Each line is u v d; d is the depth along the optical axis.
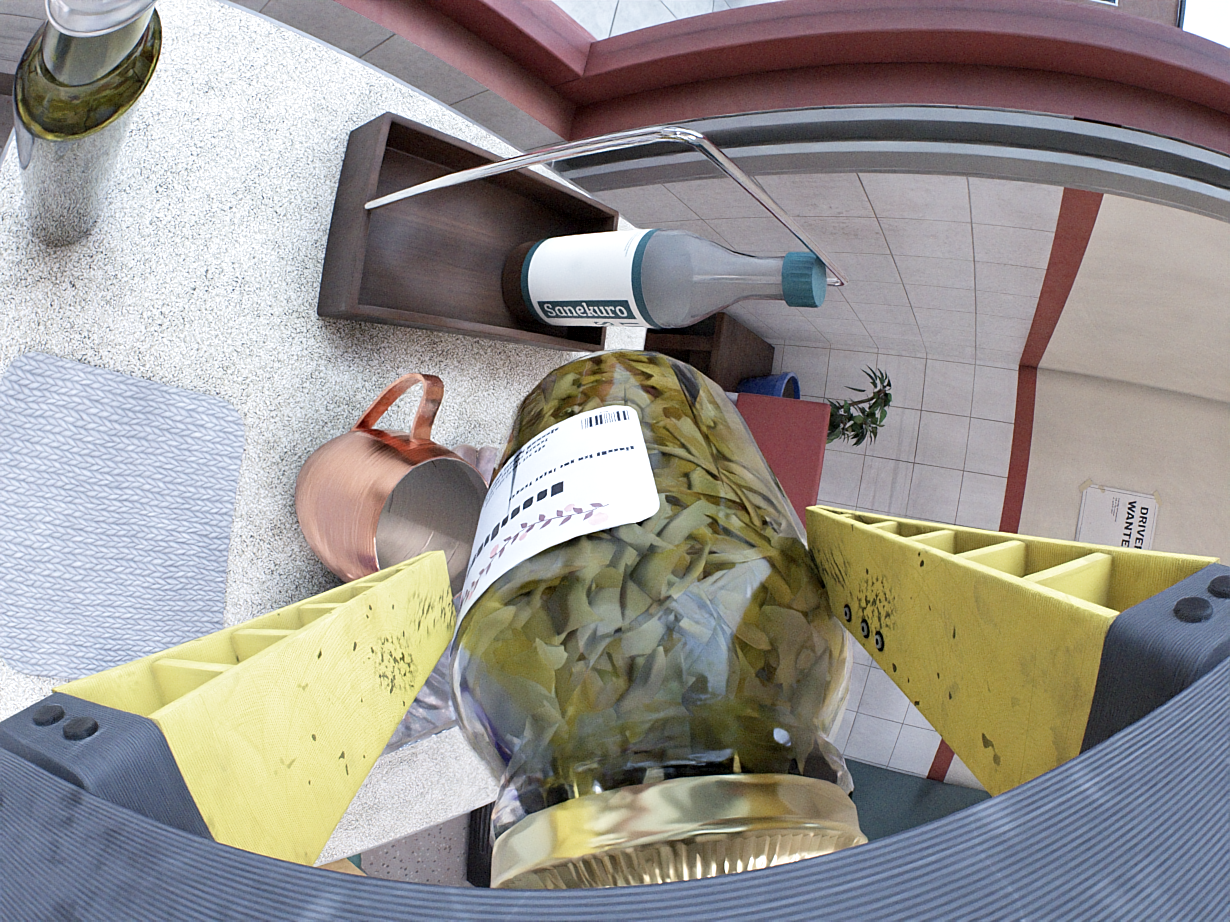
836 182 0.711
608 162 0.746
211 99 0.227
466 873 1.546
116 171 0.192
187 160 0.228
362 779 0.070
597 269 0.380
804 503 0.960
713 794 0.074
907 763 1.416
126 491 0.230
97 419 0.212
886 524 0.095
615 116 0.699
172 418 0.251
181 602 0.261
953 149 0.456
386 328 0.367
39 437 0.181
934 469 1.493
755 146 0.583
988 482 1.397
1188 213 0.397
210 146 0.237
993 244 0.738
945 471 1.474
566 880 0.068
